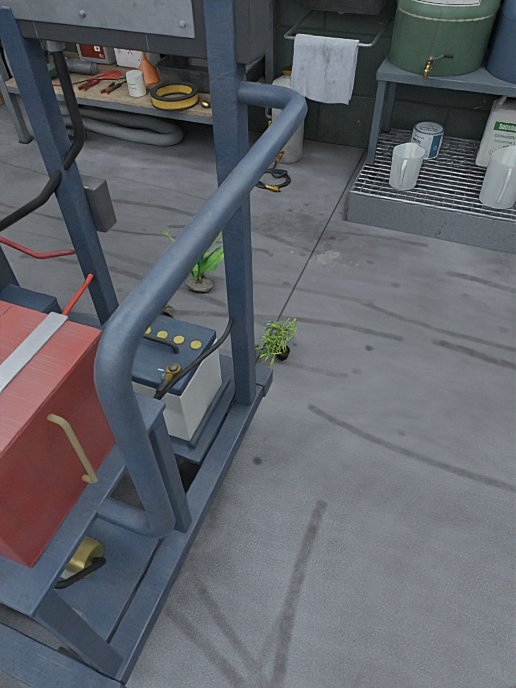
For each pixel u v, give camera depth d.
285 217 2.107
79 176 0.929
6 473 0.483
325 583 1.128
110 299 1.131
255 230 2.048
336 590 1.118
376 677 1.007
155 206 2.183
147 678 1.013
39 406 0.504
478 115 2.205
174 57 2.358
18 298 1.101
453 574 1.136
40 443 0.520
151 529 0.578
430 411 1.435
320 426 1.408
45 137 0.847
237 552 1.178
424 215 1.934
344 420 1.420
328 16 2.152
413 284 1.805
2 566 0.568
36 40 0.761
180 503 0.913
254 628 1.070
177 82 2.220
